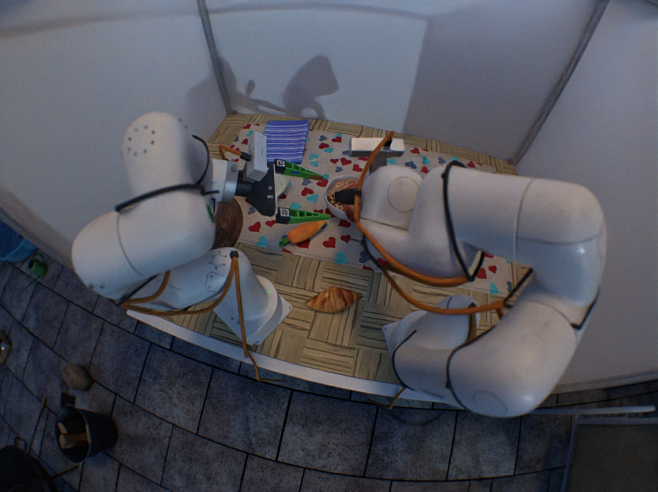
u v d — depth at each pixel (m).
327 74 0.835
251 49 0.787
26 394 1.017
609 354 0.342
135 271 0.222
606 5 0.316
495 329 0.203
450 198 0.242
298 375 0.579
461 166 0.283
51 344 1.237
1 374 1.037
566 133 0.590
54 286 1.464
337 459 1.064
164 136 0.216
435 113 0.864
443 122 0.886
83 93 0.398
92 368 1.203
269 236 0.755
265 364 0.590
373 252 0.340
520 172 0.877
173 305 0.386
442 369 0.227
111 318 1.379
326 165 0.889
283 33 0.722
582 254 0.146
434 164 0.901
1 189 0.269
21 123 0.277
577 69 0.501
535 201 0.172
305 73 0.847
